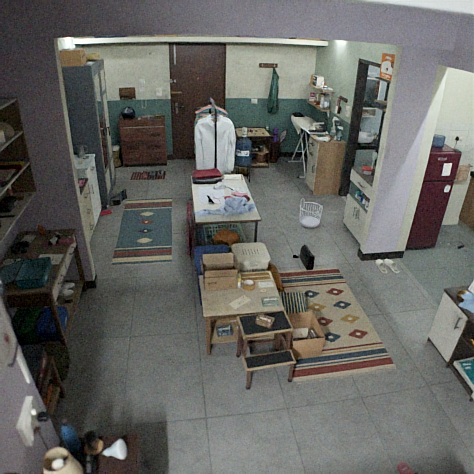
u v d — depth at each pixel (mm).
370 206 4331
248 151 6241
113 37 5762
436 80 3630
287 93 7100
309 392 2981
